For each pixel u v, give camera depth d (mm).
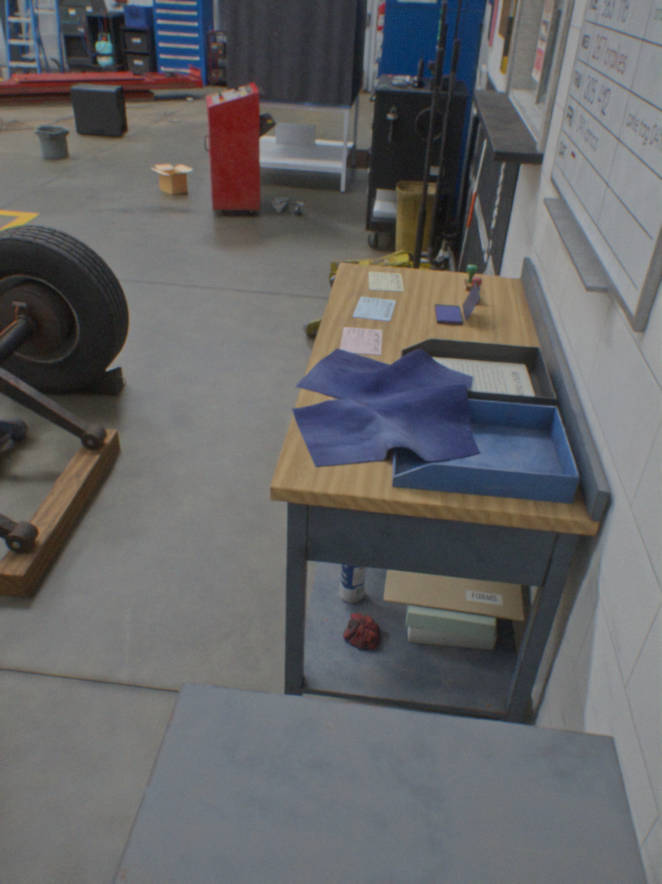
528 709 1751
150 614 2276
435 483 1352
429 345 1789
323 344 1862
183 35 11095
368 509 1353
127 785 1805
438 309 2061
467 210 4832
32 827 1708
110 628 2221
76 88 7788
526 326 2020
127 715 1971
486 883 702
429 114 4706
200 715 842
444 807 764
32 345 3171
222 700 861
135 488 2806
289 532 1432
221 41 11797
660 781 969
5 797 1765
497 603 1797
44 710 1971
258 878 696
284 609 2321
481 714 1672
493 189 3468
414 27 5258
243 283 4628
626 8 1453
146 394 3407
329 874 702
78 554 2485
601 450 1380
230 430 3183
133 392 3416
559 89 2157
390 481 1381
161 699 2018
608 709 1197
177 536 2587
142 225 5510
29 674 2066
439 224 5230
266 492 2825
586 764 814
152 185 6470
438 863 716
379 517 1392
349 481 1374
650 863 974
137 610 2287
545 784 791
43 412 2773
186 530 2616
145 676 2080
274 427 3221
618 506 1250
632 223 1274
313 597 1935
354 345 1861
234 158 5546
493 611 1774
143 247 5100
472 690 1710
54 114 8992
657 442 1102
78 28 11063
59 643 2163
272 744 816
